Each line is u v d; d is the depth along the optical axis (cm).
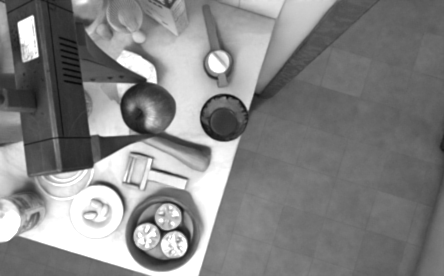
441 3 158.9
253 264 156.0
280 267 156.0
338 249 156.2
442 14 158.8
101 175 69.2
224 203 156.7
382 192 156.8
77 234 68.9
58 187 69.1
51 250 156.2
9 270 156.0
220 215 156.6
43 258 156.1
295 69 97.9
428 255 151.1
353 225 156.4
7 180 69.2
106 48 69.8
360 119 157.6
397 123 157.6
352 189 156.8
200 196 69.1
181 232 66.3
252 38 69.9
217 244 156.2
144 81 36.8
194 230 67.1
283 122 157.6
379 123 157.6
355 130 157.5
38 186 69.1
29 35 19.2
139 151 69.3
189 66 69.7
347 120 157.6
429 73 158.1
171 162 69.3
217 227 156.4
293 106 157.8
